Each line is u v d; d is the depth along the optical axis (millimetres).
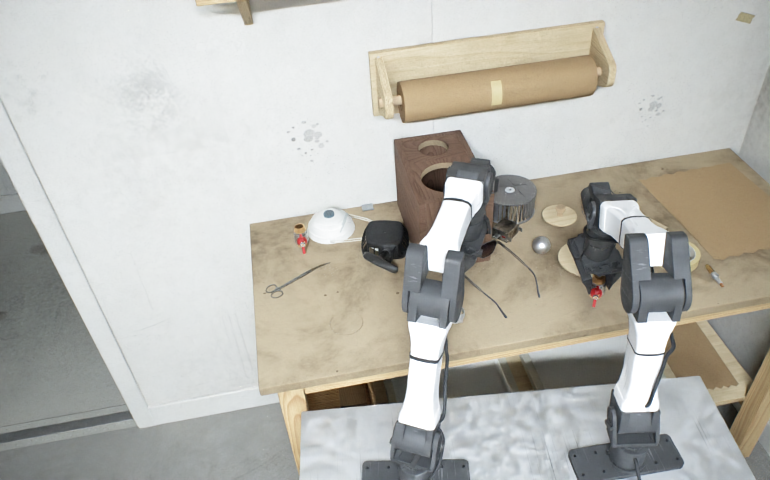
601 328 1422
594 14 1563
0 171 3053
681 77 1719
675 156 1879
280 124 1599
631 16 1583
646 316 1044
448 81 1493
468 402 1370
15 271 2855
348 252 1651
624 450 1191
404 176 1585
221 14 1409
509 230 1631
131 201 1661
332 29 1473
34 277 2818
